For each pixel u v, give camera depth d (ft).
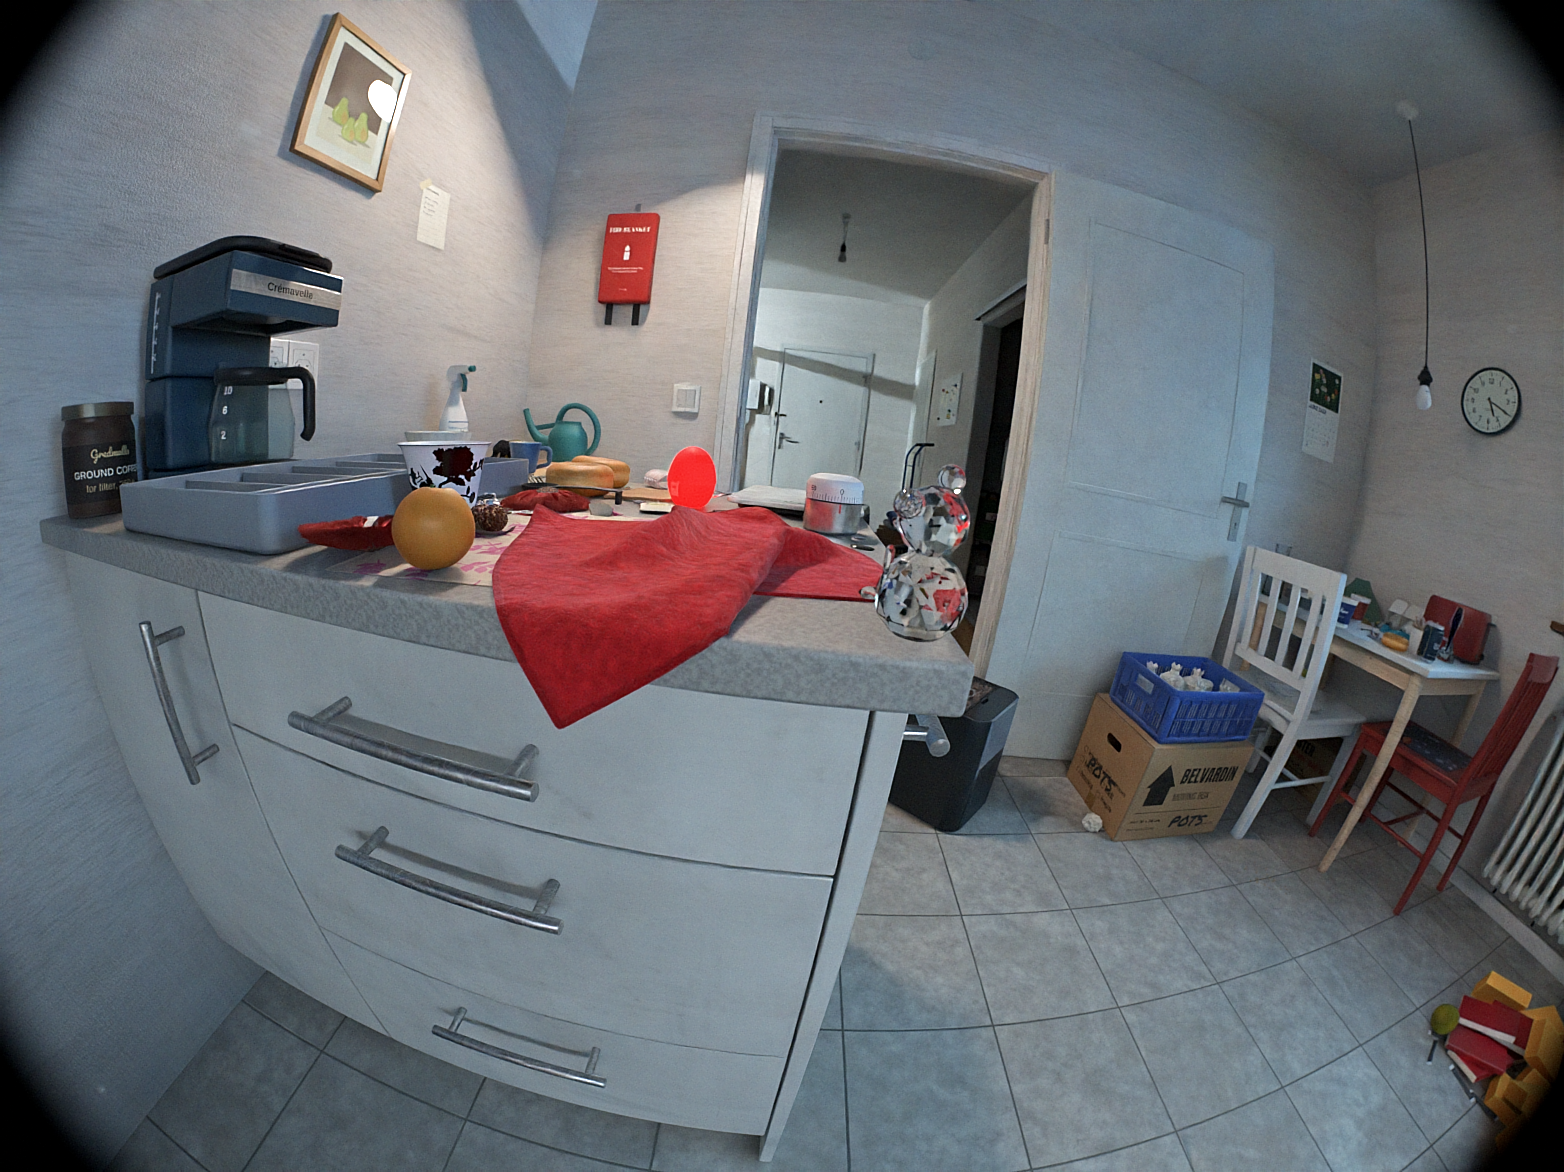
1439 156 2.220
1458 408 3.081
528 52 3.104
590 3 3.591
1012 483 5.214
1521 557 2.335
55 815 0.761
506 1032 1.324
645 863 1.020
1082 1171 1.416
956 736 4.161
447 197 2.970
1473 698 2.726
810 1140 1.752
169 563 0.783
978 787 4.347
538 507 1.443
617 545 1.080
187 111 0.857
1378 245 3.792
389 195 2.404
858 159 7.920
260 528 0.819
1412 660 2.741
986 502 11.878
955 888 3.675
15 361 0.551
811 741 0.920
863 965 2.940
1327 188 3.738
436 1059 1.763
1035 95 3.931
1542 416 1.923
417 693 0.934
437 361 3.468
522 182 3.862
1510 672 2.381
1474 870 2.239
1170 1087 1.772
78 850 0.833
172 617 0.937
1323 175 3.690
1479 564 2.912
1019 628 5.272
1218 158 3.891
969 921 3.330
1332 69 2.262
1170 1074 1.858
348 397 2.619
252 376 1.365
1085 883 3.660
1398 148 2.614
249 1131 0.873
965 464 11.576
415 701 0.940
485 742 0.955
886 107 4.101
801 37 3.872
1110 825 4.263
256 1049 1.297
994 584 5.498
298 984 1.481
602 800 0.977
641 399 5.021
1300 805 4.393
